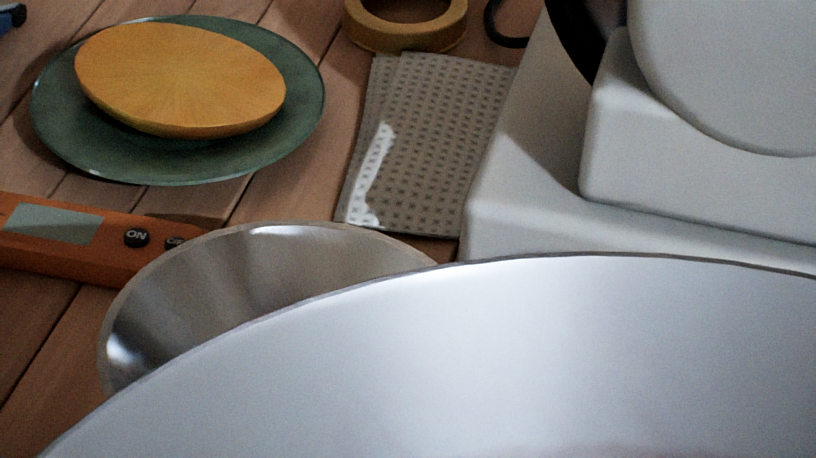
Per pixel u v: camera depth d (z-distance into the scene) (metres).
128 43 0.774
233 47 0.783
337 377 0.380
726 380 0.398
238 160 0.732
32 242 0.679
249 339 0.362
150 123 0.732
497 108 0.790
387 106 0.785
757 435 0.402
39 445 0.610
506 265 0.384
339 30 0.857
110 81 0.750
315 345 0.373
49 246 0.677
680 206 0.629
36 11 0.856
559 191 0.649
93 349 0.653
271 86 0.762
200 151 0.744
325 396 0.380
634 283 0.388
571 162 0.665
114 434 0.342
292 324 0.367
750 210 0.621
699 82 0.585
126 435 0.345
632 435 0.408
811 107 0.577
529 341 0.393
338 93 0.805
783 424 0.399
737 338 0.392
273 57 0.801
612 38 0.639
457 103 0.791
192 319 0.593
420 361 0.388
